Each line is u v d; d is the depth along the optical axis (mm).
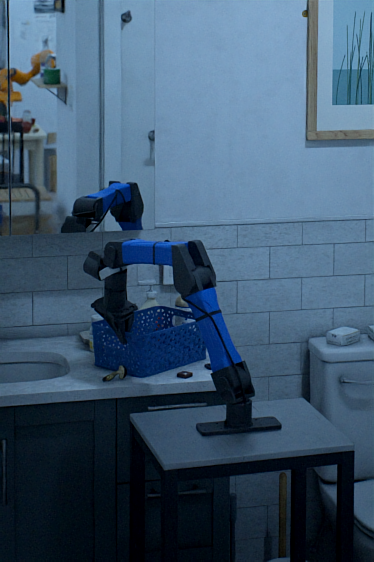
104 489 3588
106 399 3565
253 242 4148
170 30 4025
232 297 4150
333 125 4171
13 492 3528
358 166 4217
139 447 3475
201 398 3630
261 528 4250
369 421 4106
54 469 3557
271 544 4264
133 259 3524
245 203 4138
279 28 4108
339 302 4239
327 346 4094
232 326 4159
